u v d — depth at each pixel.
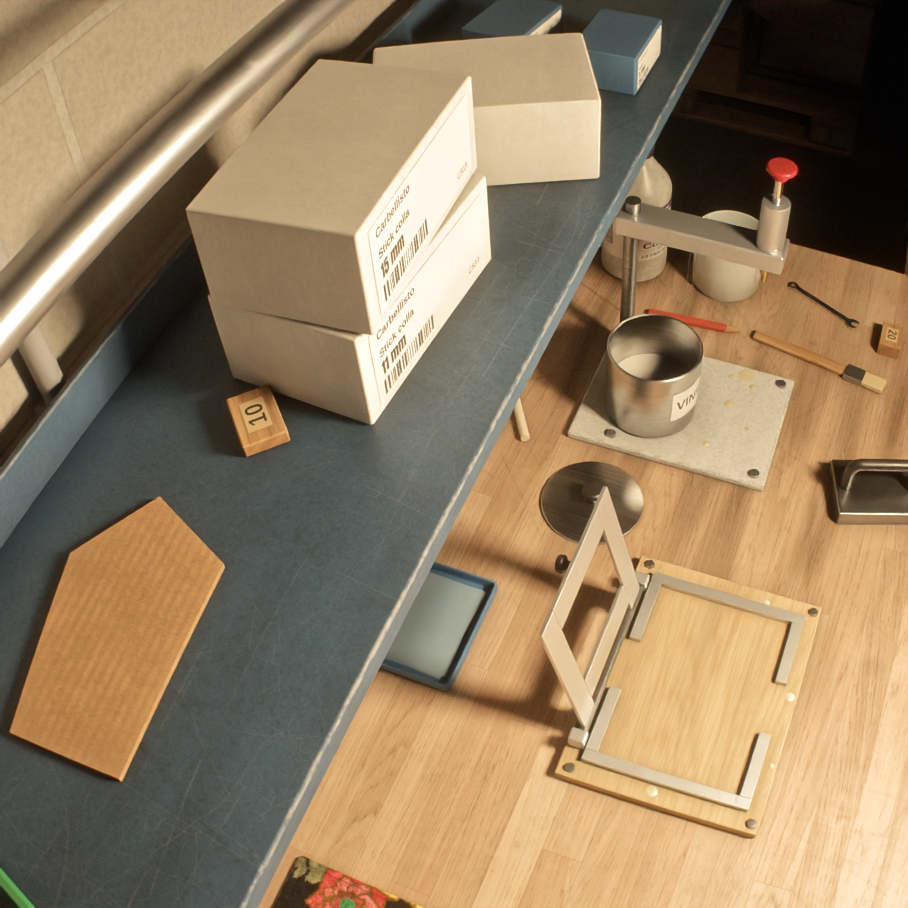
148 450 0.643
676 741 1.008
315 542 0.598
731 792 0.972
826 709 1.035
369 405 0.636
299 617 0.567
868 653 1.073
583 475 1.223
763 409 1.273
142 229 0.705
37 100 0.559
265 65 0.444
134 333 0.678
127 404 0.668
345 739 1.028
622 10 0.985
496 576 1.147
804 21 3.014
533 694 1.058
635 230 1.173
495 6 0.914
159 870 0.474
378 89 0.625
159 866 0.476
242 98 0.437
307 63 0.843
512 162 0.782
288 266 0.567
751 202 2.970
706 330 1.373
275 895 0.924
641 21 0.891
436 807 0.983
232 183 0.569
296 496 0.618
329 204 0.552
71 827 0.487
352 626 0.563
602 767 0.992
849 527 1.175
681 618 1.095
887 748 1.004
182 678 0.543
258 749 0.518
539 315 0.708
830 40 3.029
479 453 0.637
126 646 0.551
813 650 1.079
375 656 0.556
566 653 0.944
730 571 1.143
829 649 1.079
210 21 0.696
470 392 0.666
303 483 0.624
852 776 0.987
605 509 0.992
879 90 3.387
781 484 1.215
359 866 0.944
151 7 0.628
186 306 0.725
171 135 0.402
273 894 0.924
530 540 1.175
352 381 0.622
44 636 0.554
